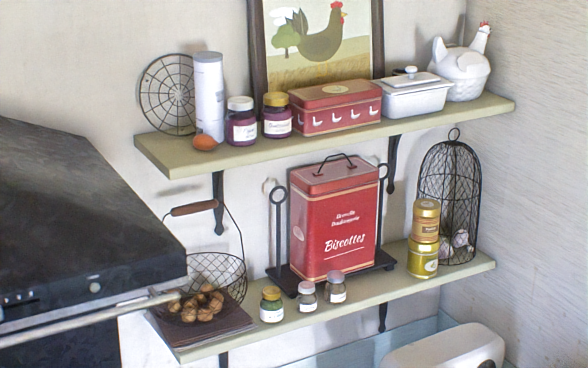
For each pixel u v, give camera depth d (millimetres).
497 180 2000
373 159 2009
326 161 1941
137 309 1179
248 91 1770
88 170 1412
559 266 1873
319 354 2149
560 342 1918
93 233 1193
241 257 1920
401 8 1888
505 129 1941
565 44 1732
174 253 1226
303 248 1887
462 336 1896
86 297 1180
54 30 1522
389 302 2216
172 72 1668
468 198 1967
